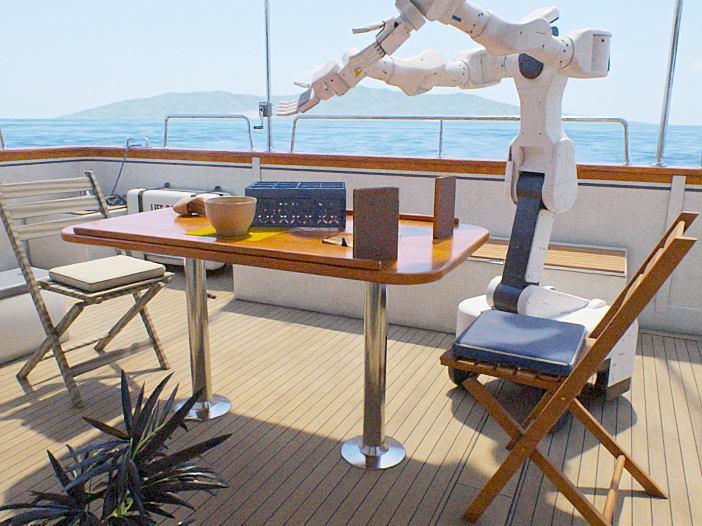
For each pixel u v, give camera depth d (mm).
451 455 1955
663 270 1245
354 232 1460
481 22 1602
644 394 2406
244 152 4016
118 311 3380
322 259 1458
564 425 2122
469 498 1728
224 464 1890
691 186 2954
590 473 1858
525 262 2117
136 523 1077
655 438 2068
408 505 1697
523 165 2136
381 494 1746
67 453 1938
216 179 4187
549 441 2045
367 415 1908
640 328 3181
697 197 2953
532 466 1895
